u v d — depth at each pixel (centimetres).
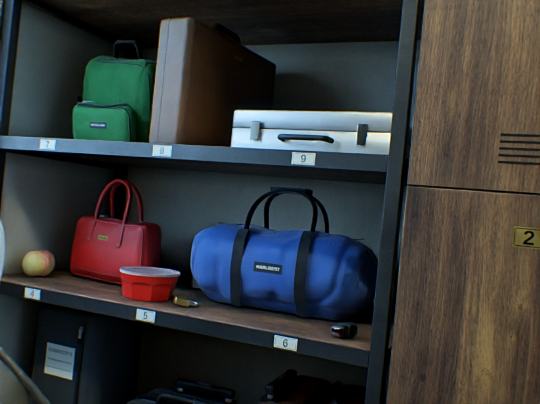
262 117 135.9
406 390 104.1
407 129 110.4
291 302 136.3
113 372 159.9
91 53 187.1
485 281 99.7
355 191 169.4
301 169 140.5
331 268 130.4
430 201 104.1
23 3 160.9
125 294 141.5
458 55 103.4
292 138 128.3
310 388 148.2
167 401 155.3
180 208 193.1
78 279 163.7
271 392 135.3
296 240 135.8
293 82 179.0
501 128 99.9
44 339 160.3
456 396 100.6
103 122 158.0
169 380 191.4
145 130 162.7
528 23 99.0
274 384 136.7
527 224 97.4
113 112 157.0
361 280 131.7
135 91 161.2
